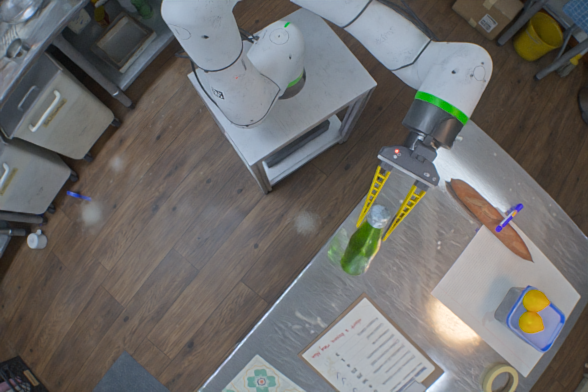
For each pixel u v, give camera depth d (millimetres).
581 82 1930
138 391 1706
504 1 1673
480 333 892
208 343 1747
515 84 1908
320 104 1134
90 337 1731
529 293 795
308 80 1141
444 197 923
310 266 900
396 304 896
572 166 1873
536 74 1870
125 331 1740
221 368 873
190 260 1782
